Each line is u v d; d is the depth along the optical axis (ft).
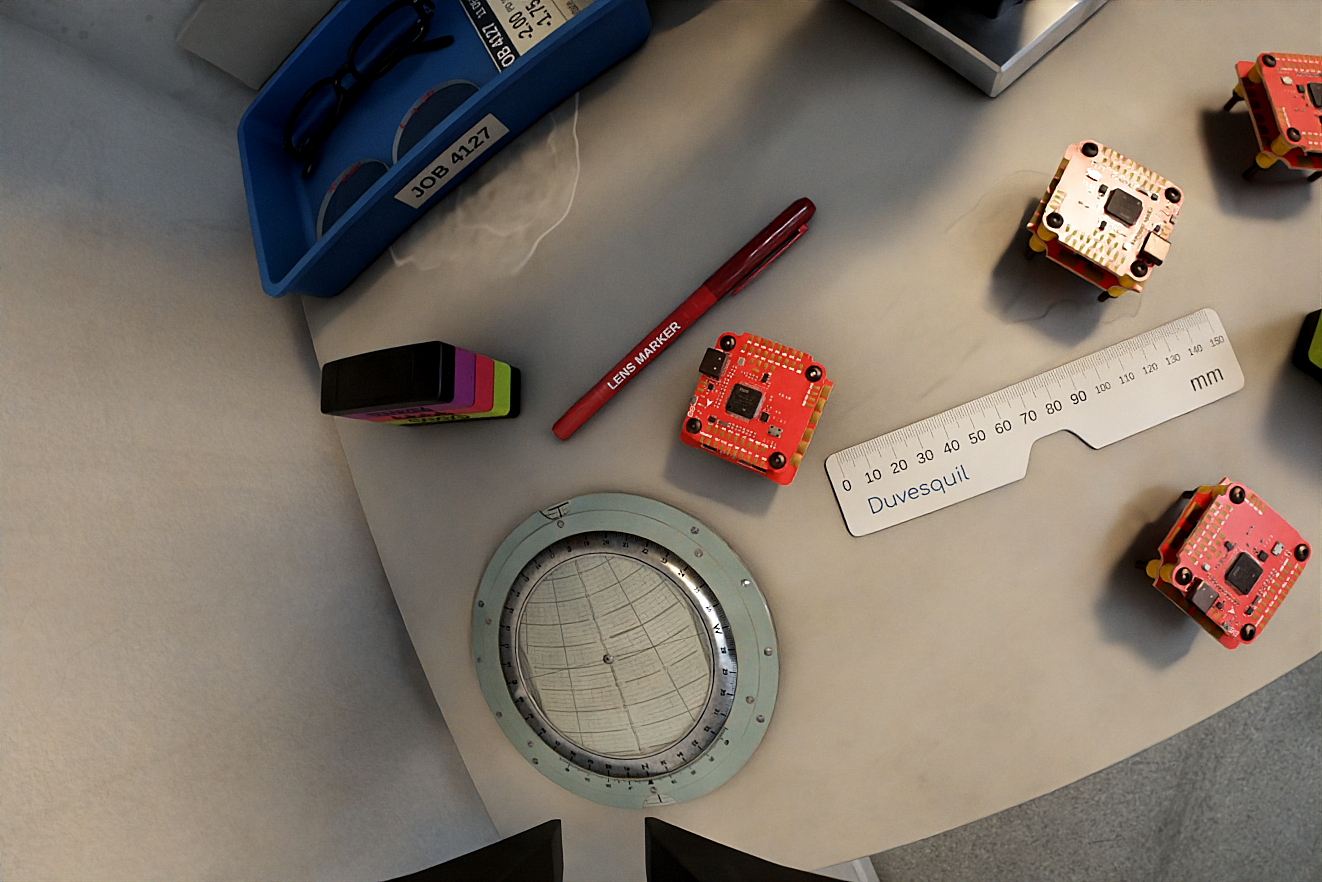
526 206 0.811
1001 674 0.554
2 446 0.549
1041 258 0.538
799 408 0.560
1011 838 2.834
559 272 0.786
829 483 0.639
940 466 0.584
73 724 0.505
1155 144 0.471
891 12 0.560
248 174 0.922
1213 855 2.257
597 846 0.752
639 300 0.736
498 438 0.822
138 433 0.760
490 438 0.828
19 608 0.503
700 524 0.682
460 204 0.864
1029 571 0.546
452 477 0.855
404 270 0.909
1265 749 2.189
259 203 0.915
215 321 1.000
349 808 0.789
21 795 0.413
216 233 1.088
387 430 0.914
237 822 0.626
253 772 0.687
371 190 0.764
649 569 0.713
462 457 0.848
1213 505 0.393
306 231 0.994
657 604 0.708
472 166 0.827
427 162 0.768
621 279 0.747
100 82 0.883
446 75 0.877
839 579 0.633
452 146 0.761
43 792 0.436
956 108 0.569
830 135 0.634
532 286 0.803
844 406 0.633
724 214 0.690
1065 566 0.530
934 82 0.578
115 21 0.834
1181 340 0.469
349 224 0.792
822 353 0.643
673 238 0.718
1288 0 0.364
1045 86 0.522
